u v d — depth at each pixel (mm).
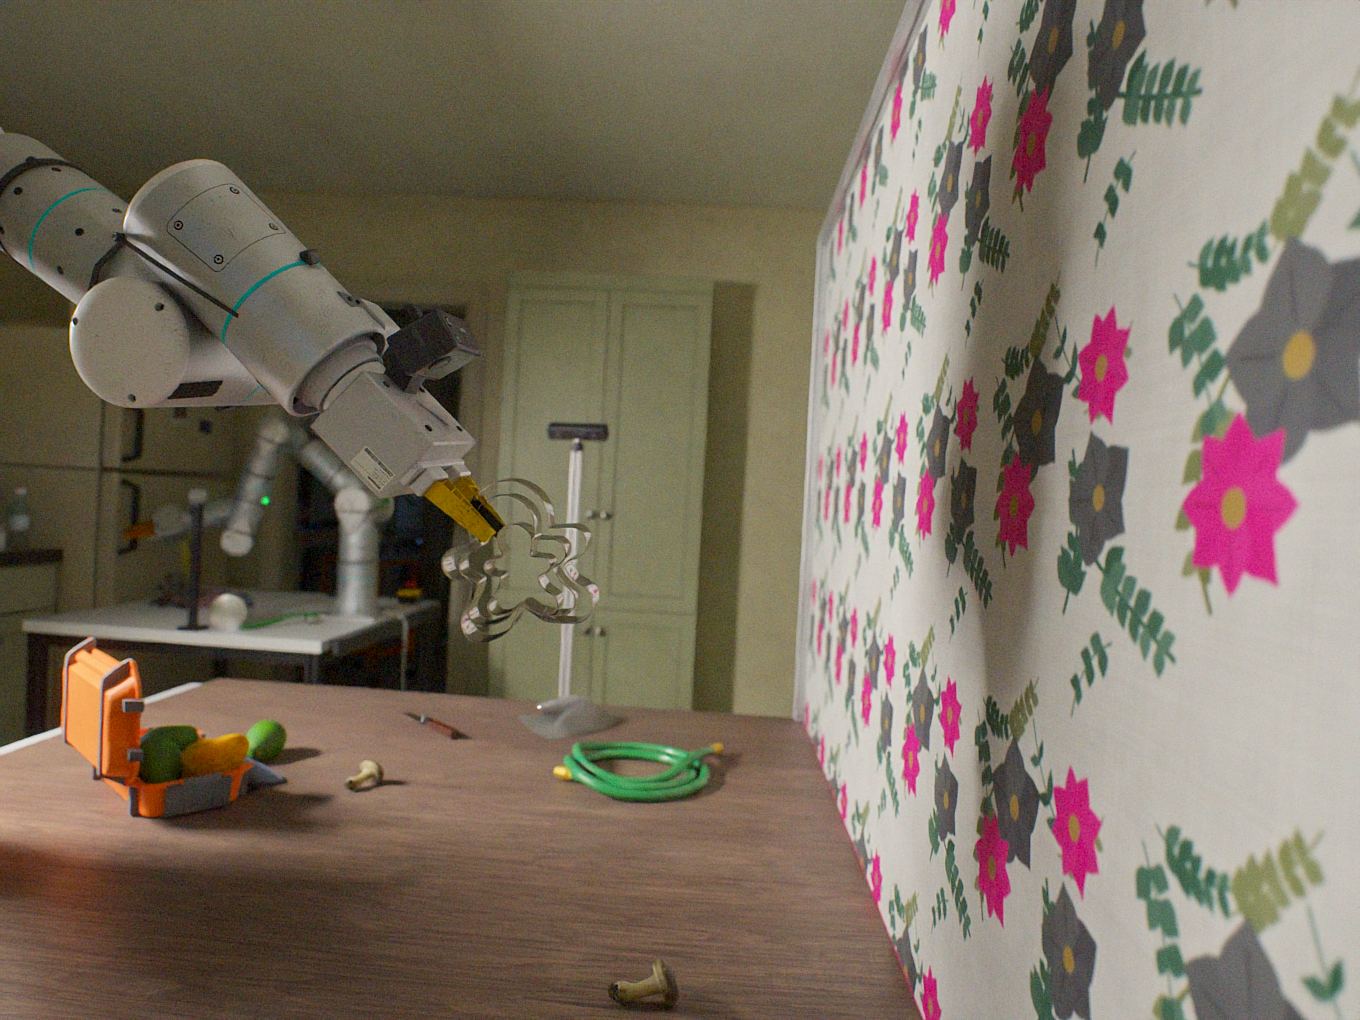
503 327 3881
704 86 2723
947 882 664
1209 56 348
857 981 767
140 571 3102
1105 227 443
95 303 632
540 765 1346
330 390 637
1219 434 331
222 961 740
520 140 3216
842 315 1455
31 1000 662
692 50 2506
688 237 3851
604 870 975
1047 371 516
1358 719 250
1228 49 334
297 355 614
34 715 2415
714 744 1433
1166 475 370
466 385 3876
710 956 799
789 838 1099
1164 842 354
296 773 1241
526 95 2845
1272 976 280
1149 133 399
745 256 3842
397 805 1140
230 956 749
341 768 1276
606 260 3864
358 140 3280
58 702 2958
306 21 2434
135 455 2970
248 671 3930
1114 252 431
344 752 1354
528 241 3875
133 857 931
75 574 2954
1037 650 509
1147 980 360
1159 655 368
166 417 3210
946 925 659
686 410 3513
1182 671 349
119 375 636
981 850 588
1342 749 256
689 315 3511
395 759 1334
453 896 891
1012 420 575
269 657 2372
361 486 2898
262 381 638
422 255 3892
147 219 614
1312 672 271
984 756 595
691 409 3513
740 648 3853
